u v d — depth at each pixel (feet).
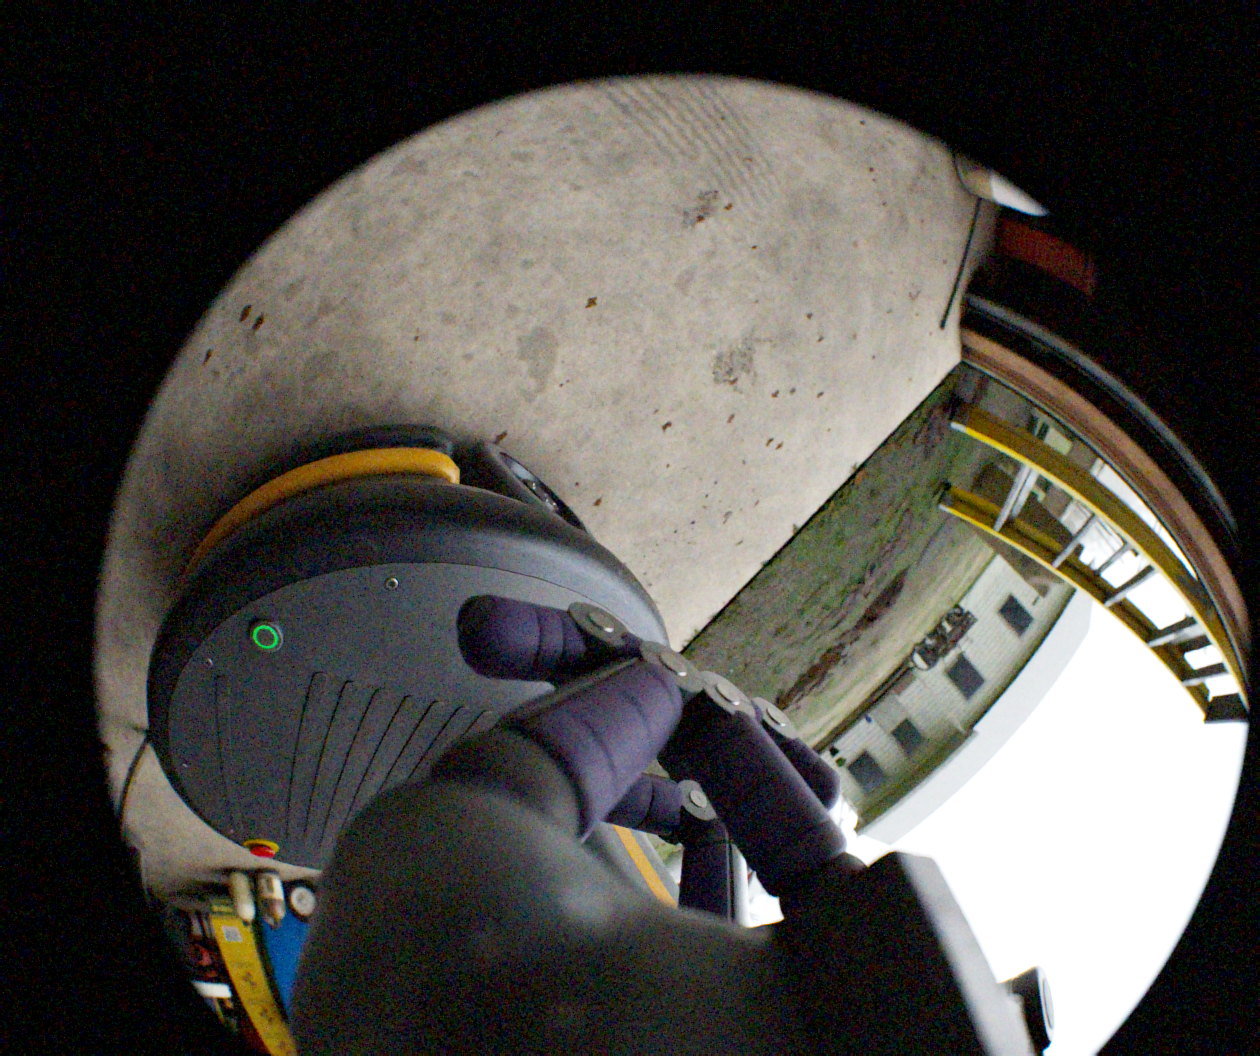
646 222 0.567
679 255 0.724
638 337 0.975
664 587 2.246
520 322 0.733
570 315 0.793
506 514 0.531
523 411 1.005
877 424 2.032
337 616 0.399
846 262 0.866
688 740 0.314
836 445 2.018
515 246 0.490
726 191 0.488
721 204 0.544
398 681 0.572
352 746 0.583
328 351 0.407
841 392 1.641
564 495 1.385
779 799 0.238
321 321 0.311
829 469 2.188
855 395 1.706
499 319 0.687
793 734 0.352
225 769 0.316
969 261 0.780
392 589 0.444
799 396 1.550
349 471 0.428
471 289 0.549
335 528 0.326
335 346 0.412
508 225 0.410
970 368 1.884
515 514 0.547
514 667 0.238
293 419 0.471
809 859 0.203
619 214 0.511
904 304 1.157
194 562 0.222
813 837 0.213
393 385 0.651
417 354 0.624
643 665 0.275
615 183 0.388
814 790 0.319
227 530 0.269
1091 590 2.209
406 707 0.624
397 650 0.526
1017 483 2.185
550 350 0.870
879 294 1.072
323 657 0.419
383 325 0.473
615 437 1.295
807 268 0.882
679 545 2.026
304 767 0.508
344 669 0.466
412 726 0.678
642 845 1.069
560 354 0.901
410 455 0.502
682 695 0.290
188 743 0.210
